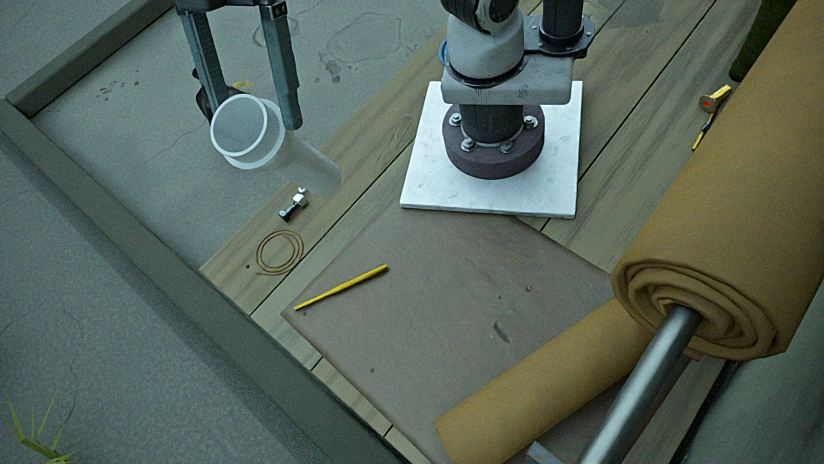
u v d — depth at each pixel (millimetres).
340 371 742
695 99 863
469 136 828
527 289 749
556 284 744
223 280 866
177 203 2079
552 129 869
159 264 1795
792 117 283
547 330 712
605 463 248
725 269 247
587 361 599
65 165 2170
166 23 2781
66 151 2391
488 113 757
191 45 451
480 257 791
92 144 2379
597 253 757
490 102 722
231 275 868
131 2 2753
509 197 817
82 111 2525
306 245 869
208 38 454
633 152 834
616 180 814
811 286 255
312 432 1391
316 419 1407
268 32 412
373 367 735
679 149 820
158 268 1787
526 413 586
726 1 963
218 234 1953
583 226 784
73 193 2071
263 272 858
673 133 837
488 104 728
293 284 834
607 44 967
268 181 2042
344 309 792
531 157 823
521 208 802
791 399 373
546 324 717
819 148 270
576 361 600
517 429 583
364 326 770
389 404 703
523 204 805
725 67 885
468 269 784
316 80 2296
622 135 855
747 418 455
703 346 299
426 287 783
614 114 881
